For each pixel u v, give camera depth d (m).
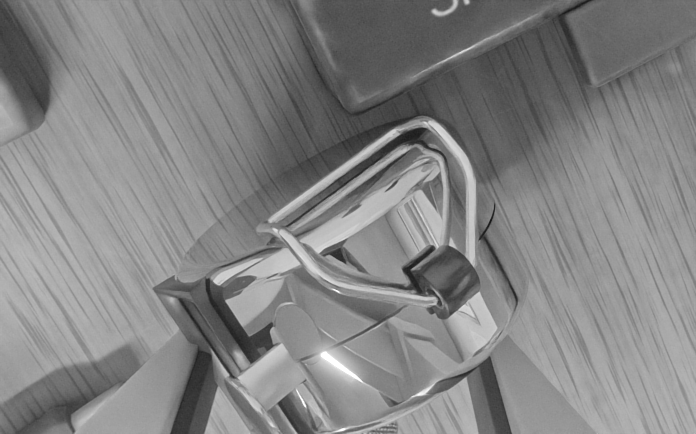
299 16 0.109
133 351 0.133
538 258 0.144
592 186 0.143
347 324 0.093
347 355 0.094
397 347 0.094
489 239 0.102
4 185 0.124
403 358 0.094
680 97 0.144
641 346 0.152
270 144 0.131
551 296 0.146
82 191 0.126
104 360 0.132
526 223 0.142
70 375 0.131
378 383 0.095
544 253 0.144
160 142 0.127
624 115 0.142
